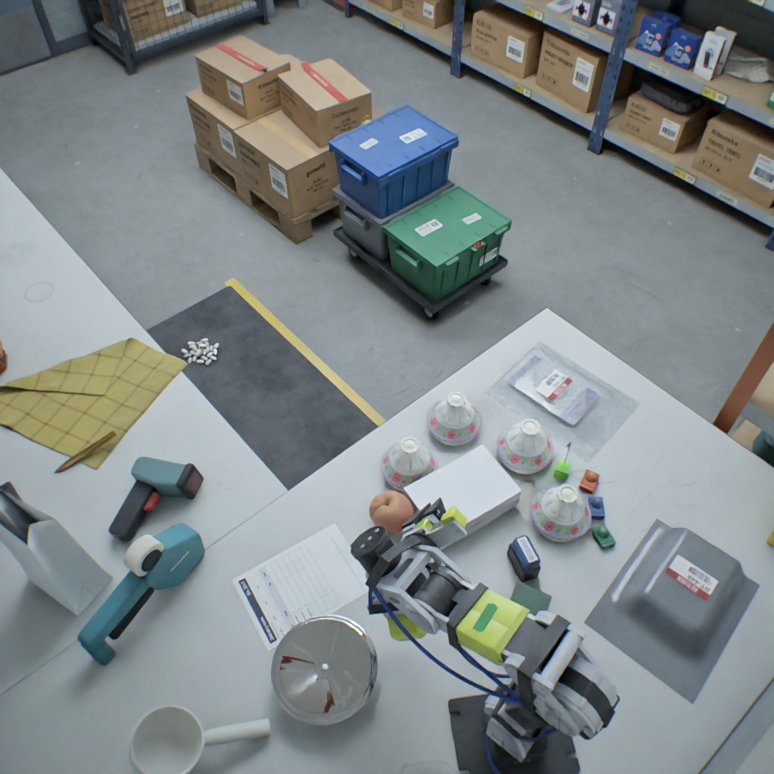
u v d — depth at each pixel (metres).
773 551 1.285
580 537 1.326
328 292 3.011
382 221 2.753
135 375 1.571
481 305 2.961
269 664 1.183
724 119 3.131
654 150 3.398
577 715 0.809
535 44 3.708
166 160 3.610
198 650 1.198
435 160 2.748
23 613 1.238
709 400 2.648
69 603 1.212
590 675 0.826
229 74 3.055
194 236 3.240
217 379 2.710
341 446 2.518
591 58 3.412
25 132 3.772
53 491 1.390
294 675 1.129
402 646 1.201
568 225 3.283
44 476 1.411
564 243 3.204
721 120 3.126
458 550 1.310
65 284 1.754
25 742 1.110
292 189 2.997
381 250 2.880
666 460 1.431
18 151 3.663
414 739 1.112
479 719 1.121
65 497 1.381
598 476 1.393
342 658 1.148
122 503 1.373
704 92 3.026
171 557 1.195
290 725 1.125
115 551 1.310
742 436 1.827
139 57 4.113
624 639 1.206
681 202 3.388
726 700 1.146
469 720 1.120
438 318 2.914
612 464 1.426
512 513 1.358
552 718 0.829
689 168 3.307
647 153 3.404
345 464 1.427
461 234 2.710
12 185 2.006
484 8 4.245
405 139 2.730
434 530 1.039
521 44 3.694
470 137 3.734
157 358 1.601
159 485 1.328
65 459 1.436
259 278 3.065
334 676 1.131
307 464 2.471
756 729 0.972
